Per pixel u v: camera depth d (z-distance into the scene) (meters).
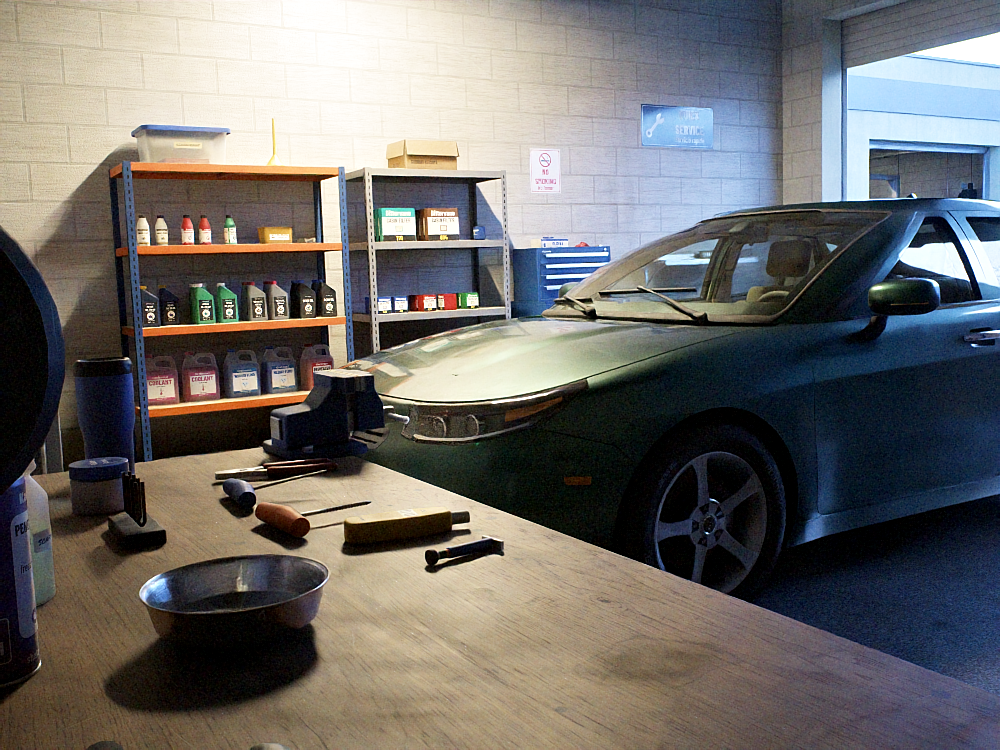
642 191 7.225
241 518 1.183
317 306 5.763
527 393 3.004
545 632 0.778
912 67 15.598
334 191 6.014
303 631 0.799
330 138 5.977
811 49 7.592
